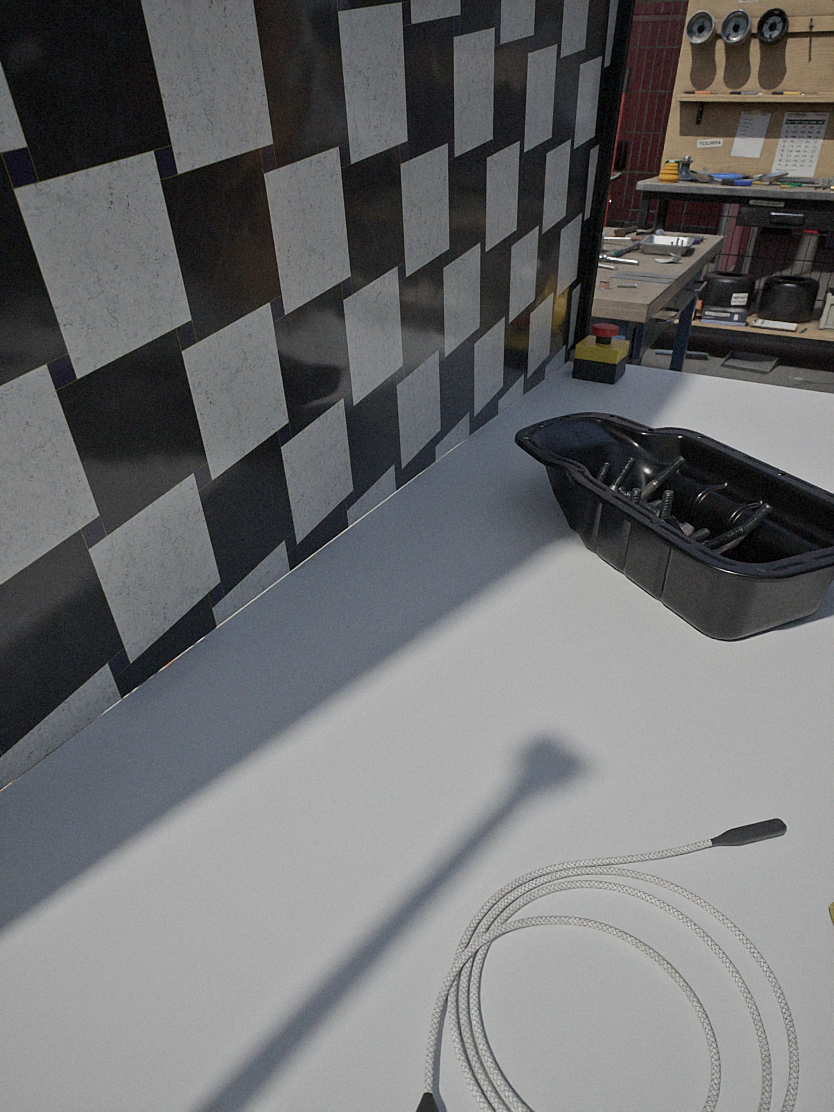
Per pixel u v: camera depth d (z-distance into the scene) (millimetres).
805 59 4016
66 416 439
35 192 391
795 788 482
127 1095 324
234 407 567
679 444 807
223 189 505
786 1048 348
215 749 496
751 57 4104
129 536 505
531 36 871
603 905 406
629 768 492
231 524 598
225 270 524
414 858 428
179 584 561
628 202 9999
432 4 674
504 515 802
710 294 4315
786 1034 353
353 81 601
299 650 590
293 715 526
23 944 379
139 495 504
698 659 595
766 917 403
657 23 9095
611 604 659
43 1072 330
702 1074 337
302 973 370
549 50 926
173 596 558
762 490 726
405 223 723
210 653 584
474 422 1006
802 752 510
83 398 446
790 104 4117
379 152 656
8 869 416
